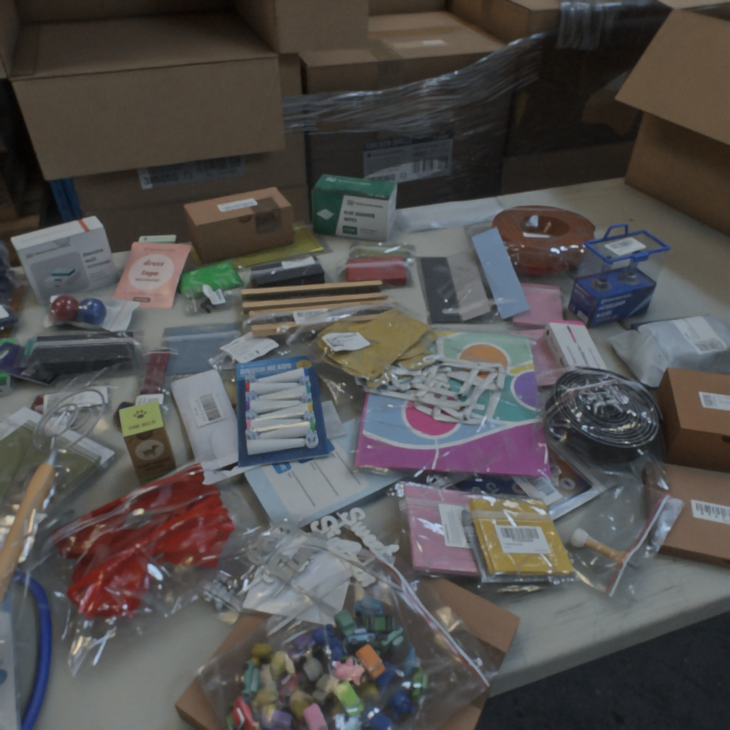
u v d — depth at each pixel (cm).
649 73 98.8
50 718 46.1
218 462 63.1
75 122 99.4
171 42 109.4
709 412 63.3
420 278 91.4
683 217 106.6
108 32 114.4
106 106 99.6
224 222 90.7
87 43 108.6
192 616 52.1
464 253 94.3
